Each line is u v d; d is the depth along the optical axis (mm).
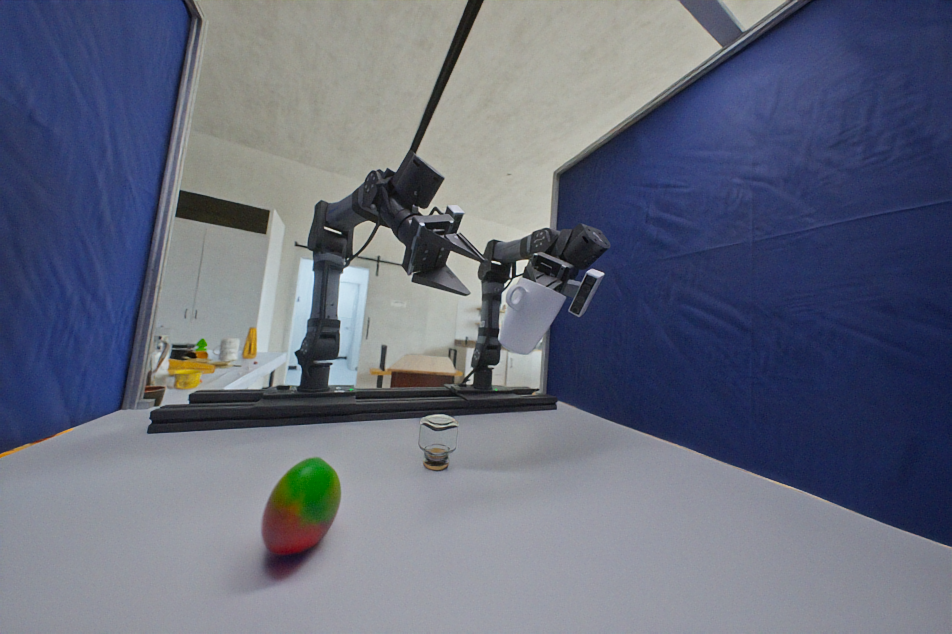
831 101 455
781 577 263
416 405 638
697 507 369
